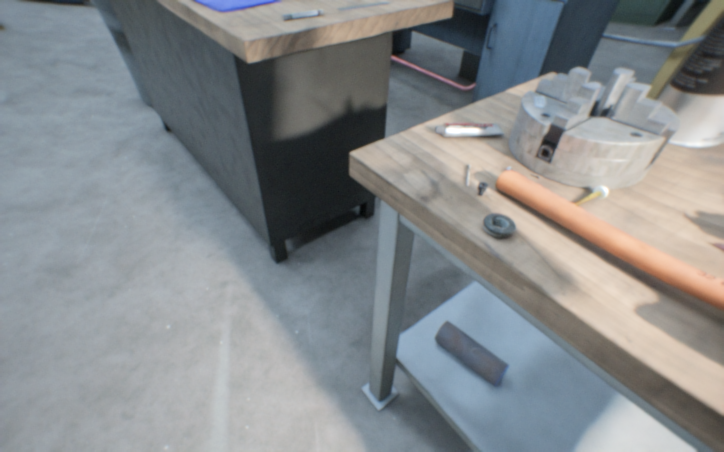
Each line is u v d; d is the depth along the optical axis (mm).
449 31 2882
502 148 649
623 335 389
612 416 940
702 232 504
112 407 1117
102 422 1091
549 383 990
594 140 523
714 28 612
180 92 1573
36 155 2042
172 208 1759
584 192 562
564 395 969
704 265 462
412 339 1070
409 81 2902
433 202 539
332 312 1357
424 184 570
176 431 1068
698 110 629
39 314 1343
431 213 525
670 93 651
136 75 2354
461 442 1060
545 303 432
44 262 1511
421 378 989
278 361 1220
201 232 1646
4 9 3553
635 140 523
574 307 412
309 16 921
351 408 1118
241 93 1049
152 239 1610
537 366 1022
